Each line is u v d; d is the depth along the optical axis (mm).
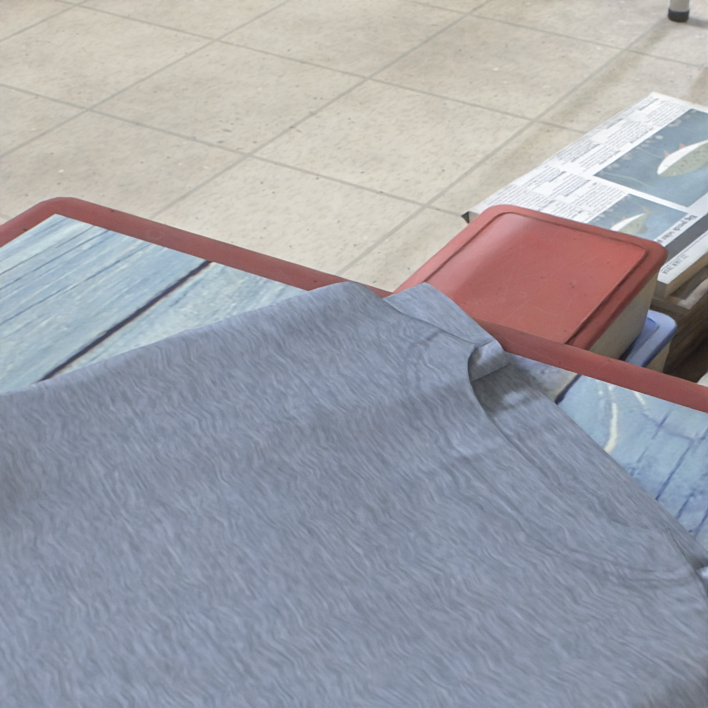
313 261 1189
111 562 336
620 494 366
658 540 348
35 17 1569
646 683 299
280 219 1241
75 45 1514
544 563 343
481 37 1543
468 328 416
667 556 343
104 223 474
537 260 860
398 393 391
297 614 324
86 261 452
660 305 988
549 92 1441
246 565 336
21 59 1485
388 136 1363
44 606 325
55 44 1515
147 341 419
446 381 395
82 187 1280
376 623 324
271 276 450
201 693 306
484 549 347
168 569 335
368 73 1470
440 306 424
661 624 323
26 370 407
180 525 346
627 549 347
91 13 1579
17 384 402
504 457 375
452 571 339
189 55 1498
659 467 377
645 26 1572
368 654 317
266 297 437
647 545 347
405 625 324
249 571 334
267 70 1472
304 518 351
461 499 362
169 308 432
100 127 1370
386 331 413
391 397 390
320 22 1569
